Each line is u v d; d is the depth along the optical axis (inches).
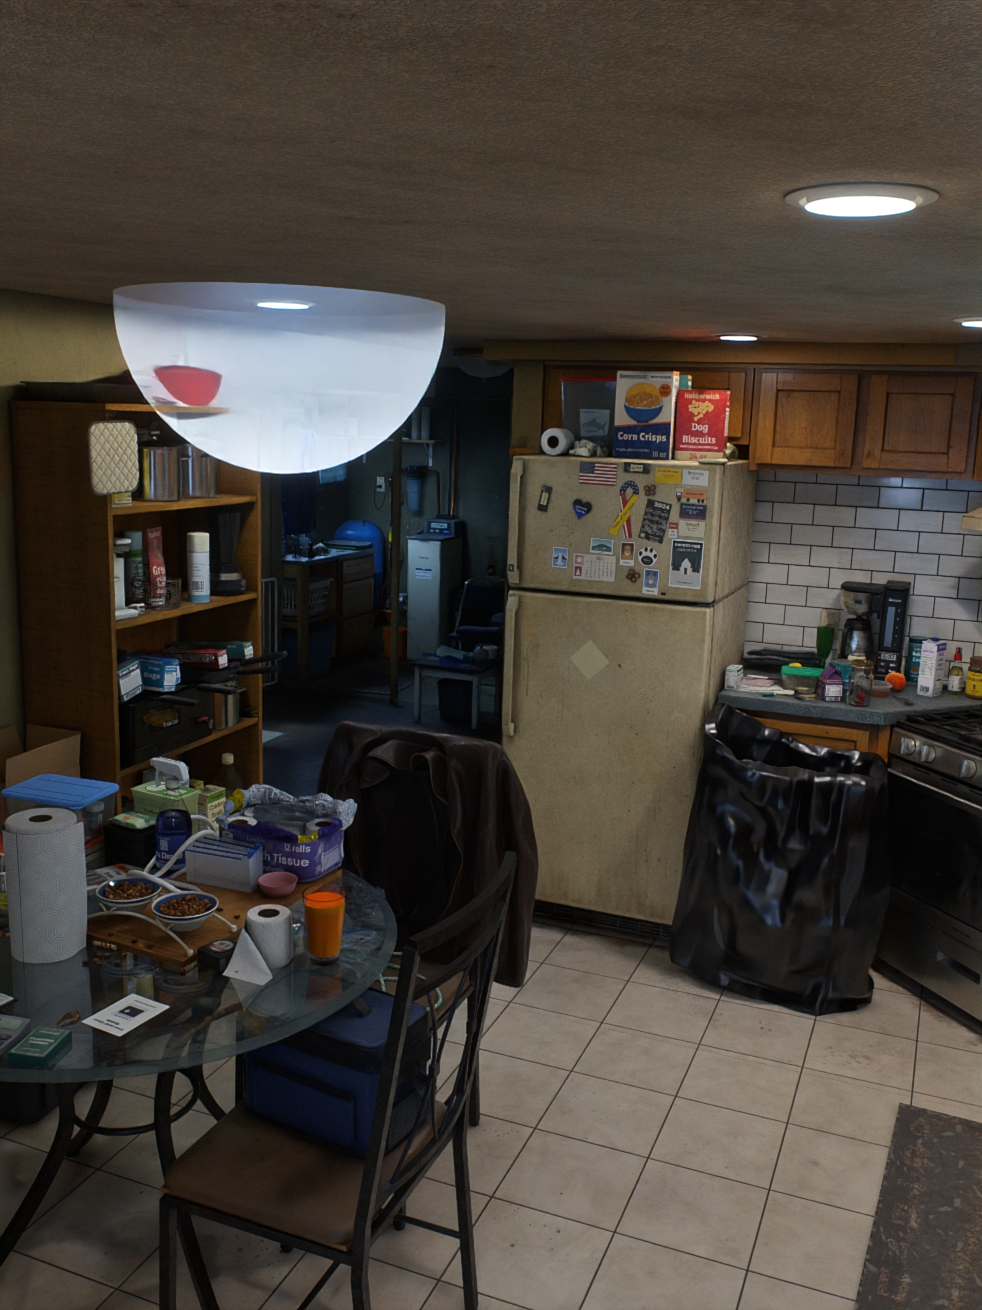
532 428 177.01
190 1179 83.12
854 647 169.53
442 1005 109.81
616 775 160.45
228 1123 89.64
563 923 172.11
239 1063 109.96
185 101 44.69
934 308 109.87
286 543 322.76
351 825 120.68
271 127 48.41
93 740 125.69
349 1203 80.98
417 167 55.35
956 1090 131.36
